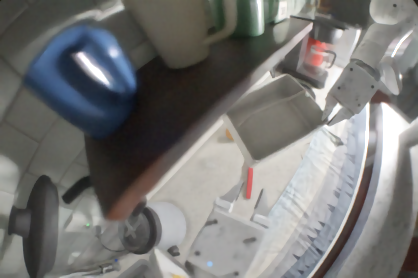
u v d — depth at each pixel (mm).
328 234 225
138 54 184
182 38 105
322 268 572
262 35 151
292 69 509
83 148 200
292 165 363
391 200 153
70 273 165
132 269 316
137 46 175
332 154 326
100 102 89
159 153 88
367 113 324
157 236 239
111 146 109
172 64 137
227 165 430
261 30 143
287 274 212
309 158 352
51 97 59
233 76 109
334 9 821
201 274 109
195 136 100
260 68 113
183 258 314
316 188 302
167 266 106
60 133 152
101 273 255
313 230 249
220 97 98
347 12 687
